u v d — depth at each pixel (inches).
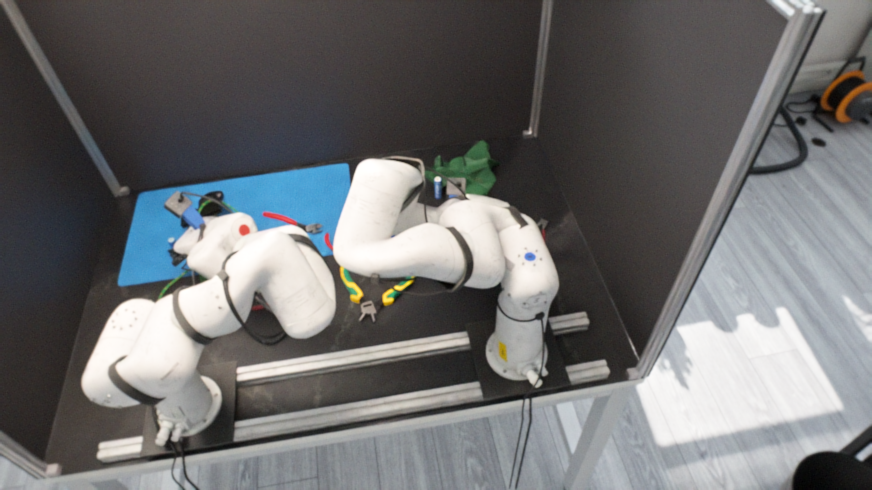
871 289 87.78
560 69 57.04
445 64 60.19
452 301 53.49
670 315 40.64
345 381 48.61
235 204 63.10
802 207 99.67
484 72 61.64
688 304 87.67
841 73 109.09
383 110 63.16
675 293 39.03
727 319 85.59
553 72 59.22
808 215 98.39
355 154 66.99
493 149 67.31
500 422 76.85
